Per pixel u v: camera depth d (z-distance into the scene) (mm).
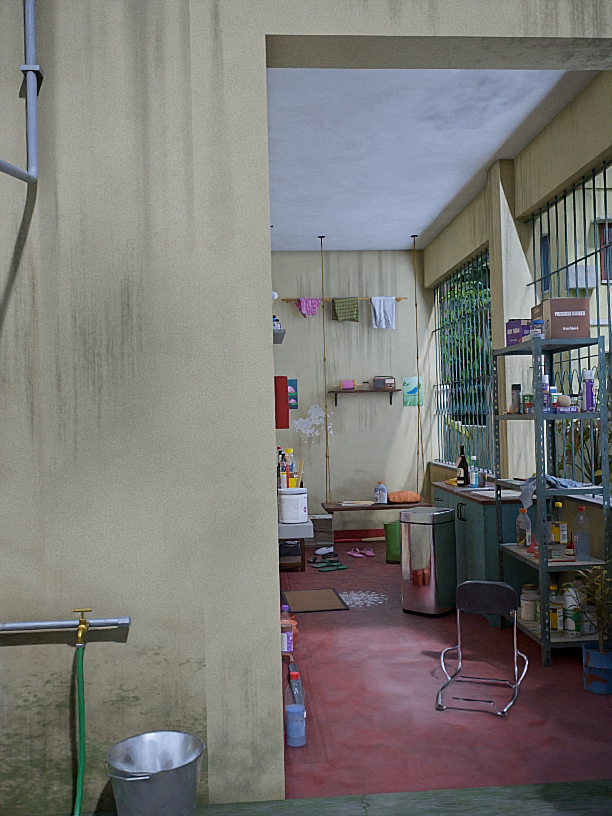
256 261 2571
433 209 6363
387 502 7185
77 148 2535
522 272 5140
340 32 2606
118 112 2547
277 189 5691
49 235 2523
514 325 4267
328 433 7798
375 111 4281
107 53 2547
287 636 4025
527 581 4557
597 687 3428
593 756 2803
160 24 2562
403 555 4893
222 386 2556
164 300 2547
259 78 2583
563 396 3950
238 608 2547
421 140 4753
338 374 7817
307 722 3186
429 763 2782
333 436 7802
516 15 2652
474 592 3728
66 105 2535
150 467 2533
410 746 2929
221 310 2560
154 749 2453
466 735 3015
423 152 4972
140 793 2189
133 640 2519
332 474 7794
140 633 2522
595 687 3433
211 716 2534
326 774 2718
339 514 7792
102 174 2539
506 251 5134
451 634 4401
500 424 5247
